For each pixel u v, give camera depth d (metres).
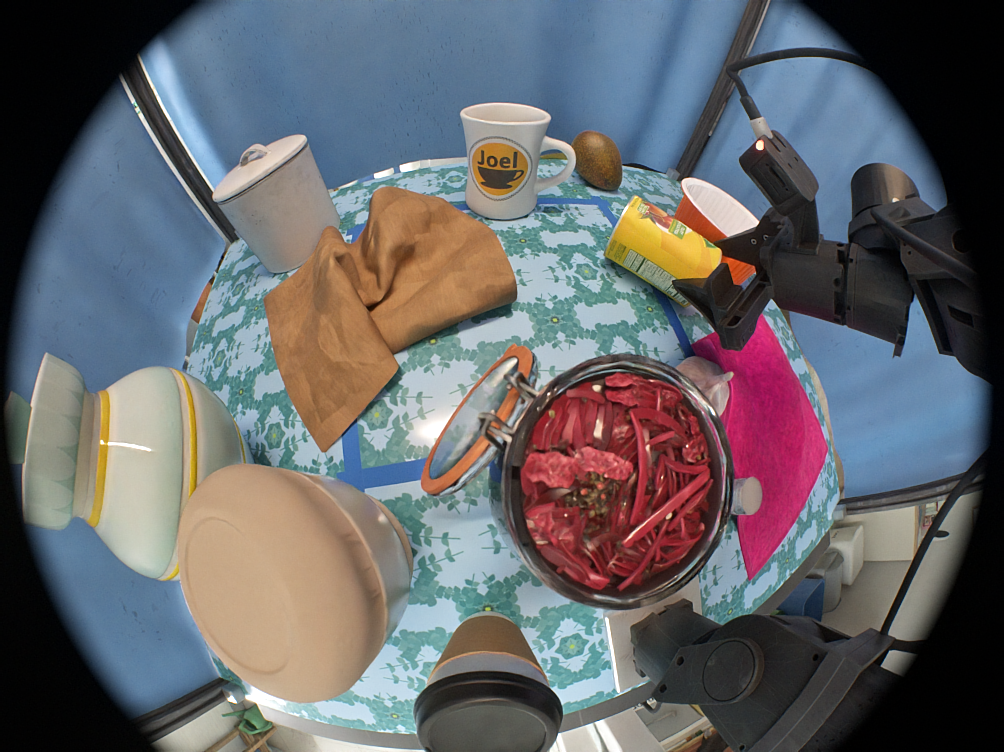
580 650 0.148
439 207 0.241
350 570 0.073
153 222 0.122
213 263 0.257
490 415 0.089
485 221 0.280
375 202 0.210
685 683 0.068
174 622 0.084
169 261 0.173
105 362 0.088
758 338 0.214
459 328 0.231
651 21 0.101
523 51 0.171
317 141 0.230
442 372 0.217
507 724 0.057
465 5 0.104
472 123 0.174
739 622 0.073
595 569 0.079
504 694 0.064
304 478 0.097
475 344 0.226
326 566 0.067
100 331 0.076
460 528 0.180
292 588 0.057
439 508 0.184
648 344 0.234
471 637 0.112
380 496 0.184
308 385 0.193
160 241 0.146
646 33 0.124
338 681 0.050
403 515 0.181
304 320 0.207
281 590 0.055
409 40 0.143
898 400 0.095
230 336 0.224
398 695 0.126
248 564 0.057
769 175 0.075
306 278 0.225
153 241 0.135
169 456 0.071
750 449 0.201
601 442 0.093
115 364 0.103
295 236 0.220
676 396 0.100
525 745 0.052
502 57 0.181
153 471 0.060
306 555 0.065
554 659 0.145
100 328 0.075
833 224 0.138
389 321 0.206
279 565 0.059
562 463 0.089
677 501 0.085
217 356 0.215
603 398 0.097
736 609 0.149
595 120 0.296
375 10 0.087
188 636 0.089
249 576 0.056
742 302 0.137
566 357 0.226
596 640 0.151
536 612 0.160
